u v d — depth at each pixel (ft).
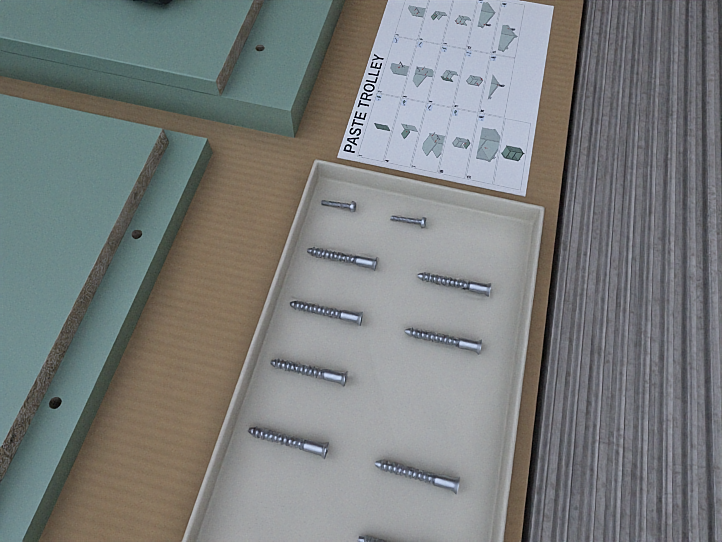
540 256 1.360
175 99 1.486
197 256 1.354
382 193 1.422
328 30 1.609
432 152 1.487
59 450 1.105
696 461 1.177
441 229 1.379
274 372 1.224
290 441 1.138
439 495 1.120
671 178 1.478
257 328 1.201
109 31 1.450
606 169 1.498
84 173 1.319
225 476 1.133
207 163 1.465
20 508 1.061
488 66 1.617
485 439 1.167
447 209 1.403
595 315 1.321
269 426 1.175
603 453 1.195
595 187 1.470
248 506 1.109
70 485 1.134
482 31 1.676
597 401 1.228
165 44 1.433
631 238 1.401
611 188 1.464
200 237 1.376
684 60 1.670
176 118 1.532
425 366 1.232
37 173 1.318
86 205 1.282
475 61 1.625
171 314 1.290
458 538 1.088
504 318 1.281
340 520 1.100
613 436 1.199
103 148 1.350
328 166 1.391
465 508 1.111
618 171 1.502
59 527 1.101
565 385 1.253
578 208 1.453
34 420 1.130
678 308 1.336
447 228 1.380
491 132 1.517
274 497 1.117
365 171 1.376
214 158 1.476
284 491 1.121
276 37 1.519
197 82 1.403
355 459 1.148
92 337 1.204
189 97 1.464
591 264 1.384
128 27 1.457
